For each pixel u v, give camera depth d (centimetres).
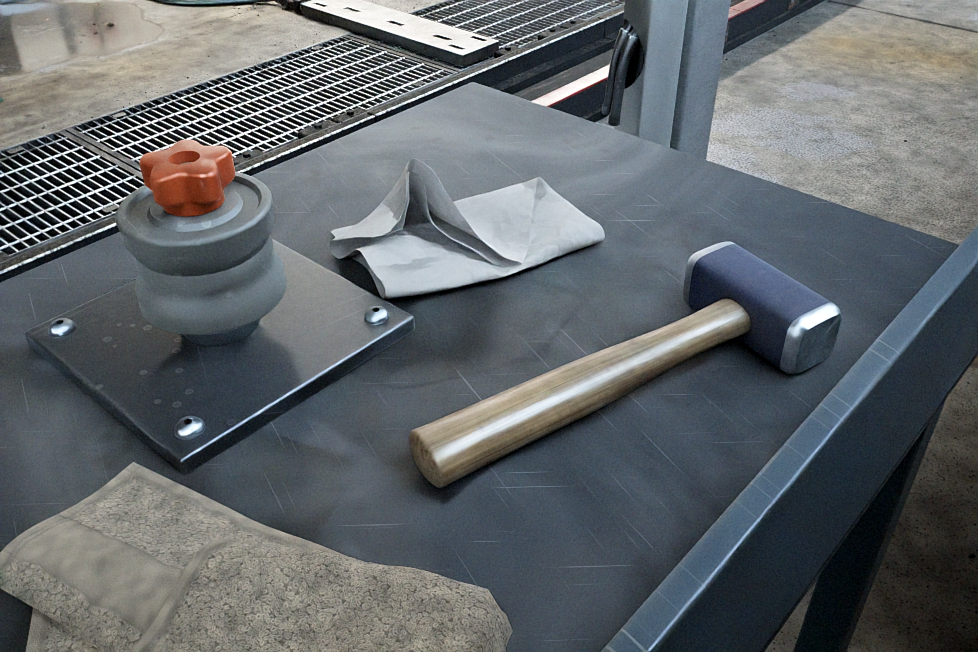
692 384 53.3
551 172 75.1
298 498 46.1
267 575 37.9
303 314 56.9
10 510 45.5
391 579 37.5
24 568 40.7
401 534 44.2
